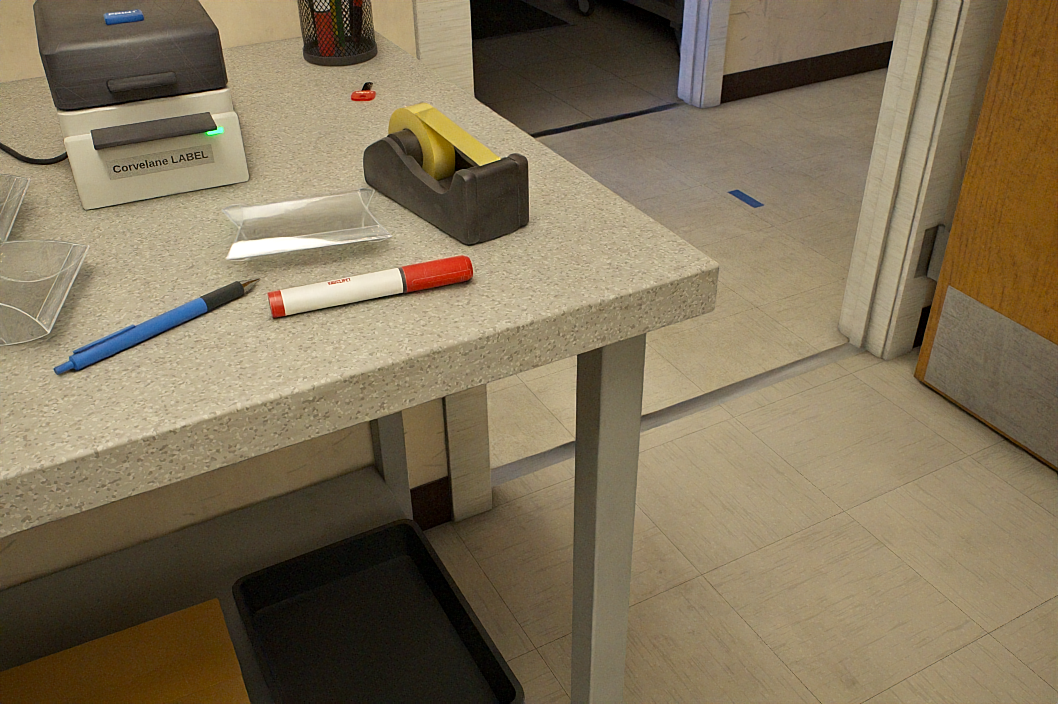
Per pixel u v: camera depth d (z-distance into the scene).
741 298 2.308
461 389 0.634
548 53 3.886
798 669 1.434
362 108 0.960
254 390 0.573
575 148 3.076
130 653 1.049
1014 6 1.596
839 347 2.127
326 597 1.290
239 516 1.425
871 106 3.354
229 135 0.791
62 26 0.760
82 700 1.000
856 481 1.771
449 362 0.618
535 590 1.565
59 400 0.567
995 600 1.537
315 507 1.439
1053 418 1.745
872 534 1.660
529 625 1.507
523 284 0.671
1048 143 1.609
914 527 1.673
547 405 1.970
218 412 0.557
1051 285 1.677
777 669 1.434
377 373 0.595
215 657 1.043
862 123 3.225
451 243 0.723
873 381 2.026
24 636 1.247
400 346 0.609
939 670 1.429
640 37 4.051
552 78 3.635
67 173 0.837
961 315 1.864
